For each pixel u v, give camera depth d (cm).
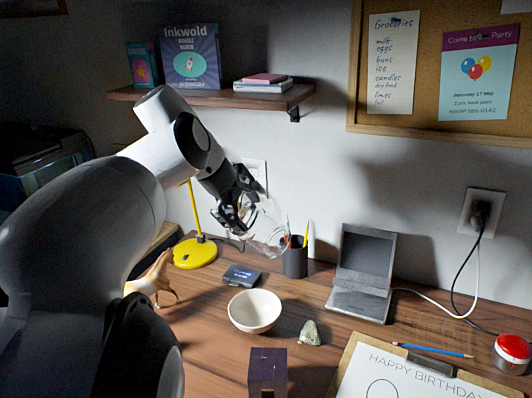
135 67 96.0
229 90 87.9
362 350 81.4
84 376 23.4
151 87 96.6
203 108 107.5
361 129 87.8
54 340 24.7
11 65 136.9
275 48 90.3
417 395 71.4
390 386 73.4
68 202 28.1
